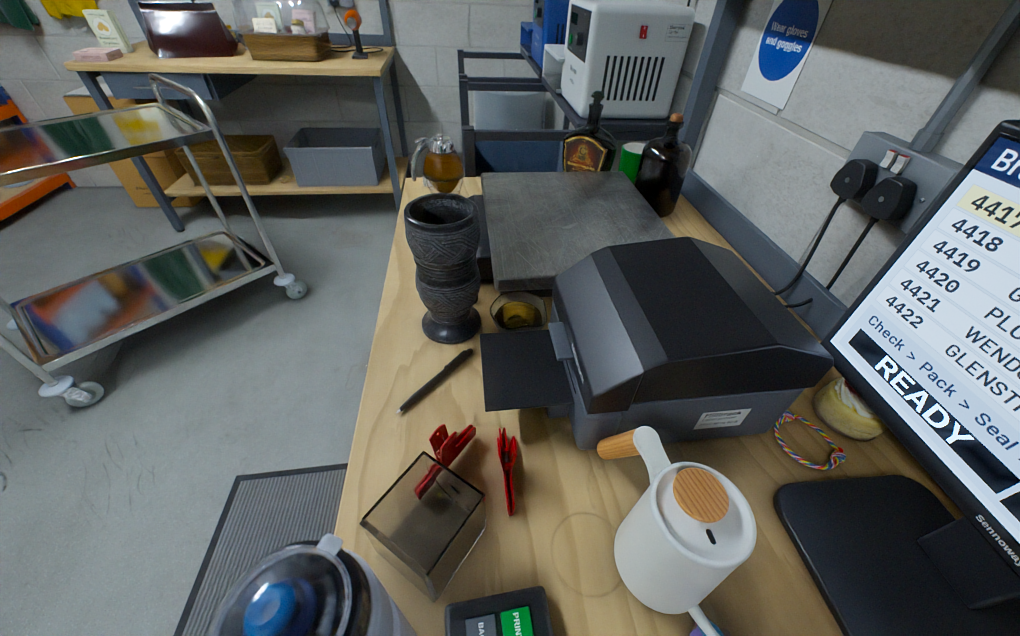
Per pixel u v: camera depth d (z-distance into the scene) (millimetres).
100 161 1247
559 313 511
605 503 428
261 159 2358
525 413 509
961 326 333
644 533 317
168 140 1353
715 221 894
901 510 424
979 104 467
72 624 1022
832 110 652
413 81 2618
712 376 389
